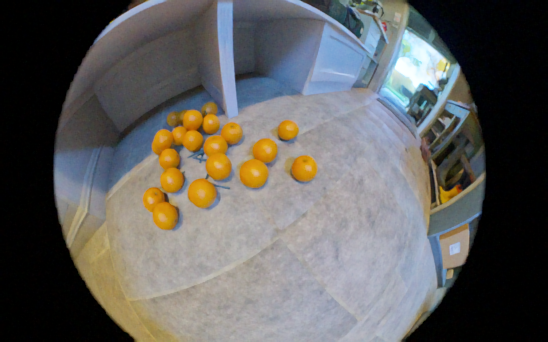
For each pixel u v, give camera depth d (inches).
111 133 12.00
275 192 12.36
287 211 11.43
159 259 7.02
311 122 18.99
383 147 18.68
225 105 16.04
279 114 19.29
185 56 17.37
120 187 9.75
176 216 8.90
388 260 7.89
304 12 7.49
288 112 19.86
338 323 4.34
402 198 12.71
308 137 16.93
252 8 7.50
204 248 8.83
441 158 14.08
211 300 6.05
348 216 11.34
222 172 10.86
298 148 15.64
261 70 30.55
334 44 14.48
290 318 5.55
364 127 21.17
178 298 5.18
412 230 9.49
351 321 4.05
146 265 6.02
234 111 17.39
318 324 4.75
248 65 30.06
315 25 10.76
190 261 7.87
